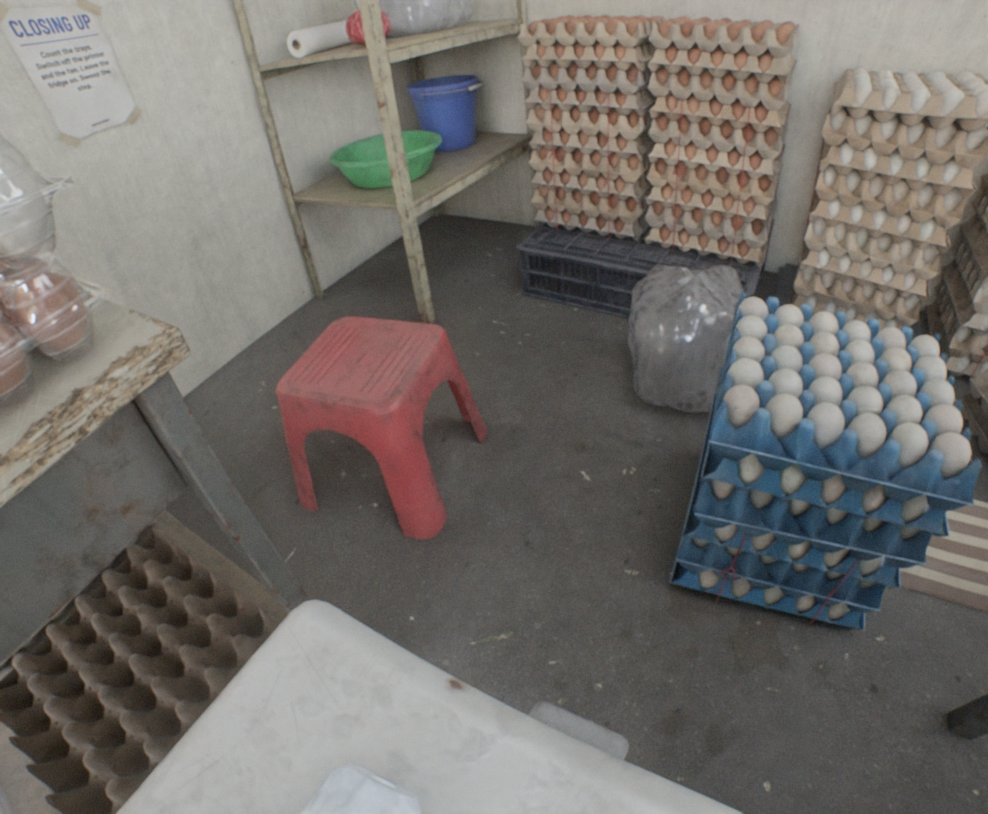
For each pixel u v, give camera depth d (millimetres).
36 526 287
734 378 613
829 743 581
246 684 168
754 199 1095
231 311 1366
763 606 747
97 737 488
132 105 953
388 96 1028
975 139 798
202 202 1188
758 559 703
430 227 1907
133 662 525
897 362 590
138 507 353
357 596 845
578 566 848
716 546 714
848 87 845
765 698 642
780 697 639
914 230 926
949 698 593
